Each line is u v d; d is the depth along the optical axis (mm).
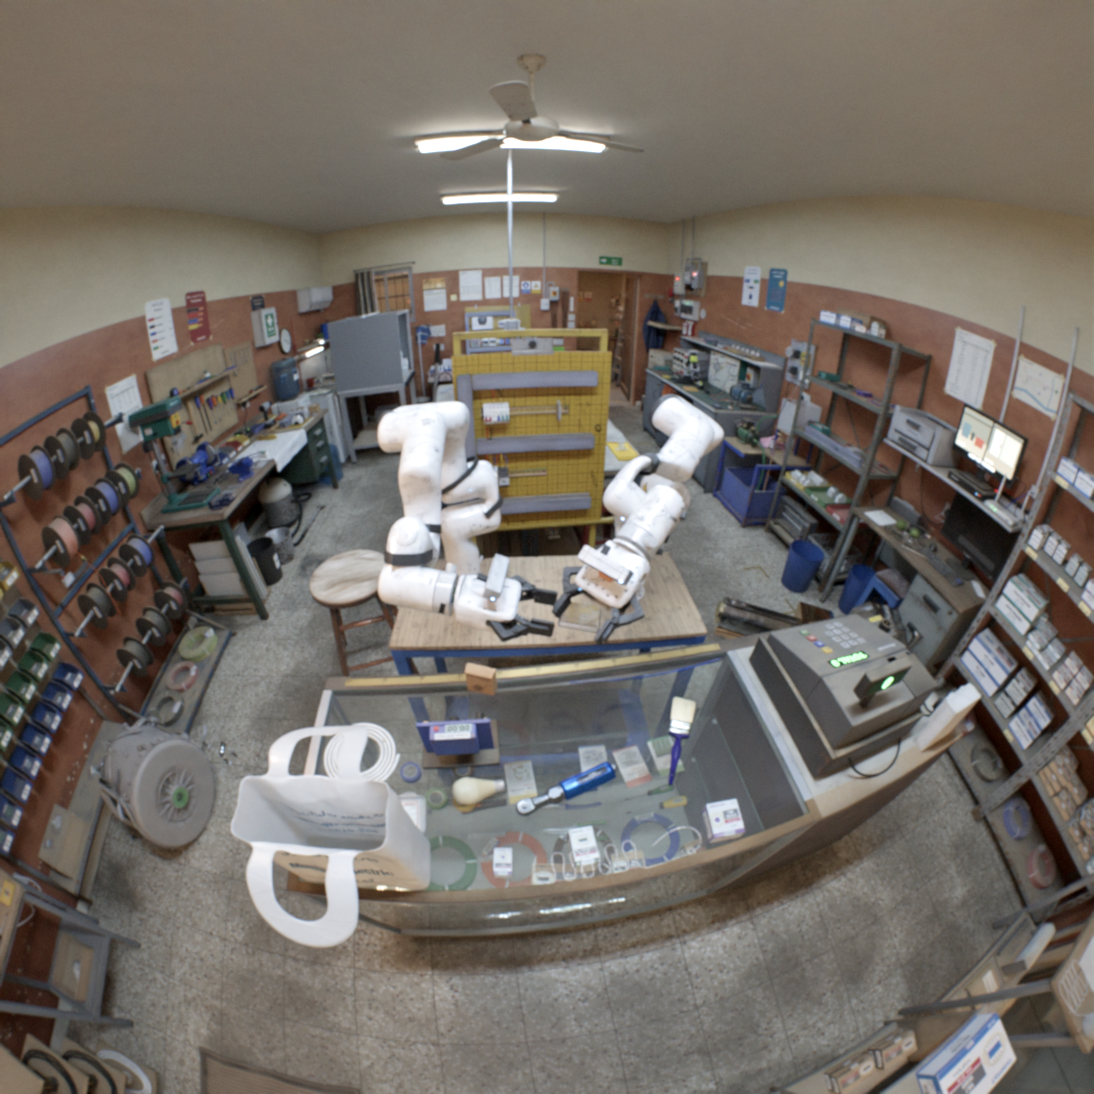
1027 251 710
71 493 1247
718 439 981
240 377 2987
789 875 1206
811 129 1096
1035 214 536
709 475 3801
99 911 658
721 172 2214
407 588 690
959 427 1454
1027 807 867
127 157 636
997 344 1173
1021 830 793
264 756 1662
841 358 2516
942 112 419
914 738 772
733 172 2150
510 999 902
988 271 1036
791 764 798
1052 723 905
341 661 1927
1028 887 547
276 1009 684
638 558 708
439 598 691
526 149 2136
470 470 1054
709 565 2960
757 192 2505
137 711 1610
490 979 968
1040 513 1104
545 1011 862
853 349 2380
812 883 1148
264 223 2855
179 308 1980
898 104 538
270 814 558
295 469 3395
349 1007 785
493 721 924
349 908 388
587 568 730
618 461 2428
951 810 1187
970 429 1380
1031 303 836
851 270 2139
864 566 2442
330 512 3632
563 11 572
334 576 1880
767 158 1693
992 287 1057
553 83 1149
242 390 3046
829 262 2329
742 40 570
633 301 5674
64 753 949
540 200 3855
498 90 768
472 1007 865
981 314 1212
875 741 720
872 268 1935
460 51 819
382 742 872
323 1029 672
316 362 4763
